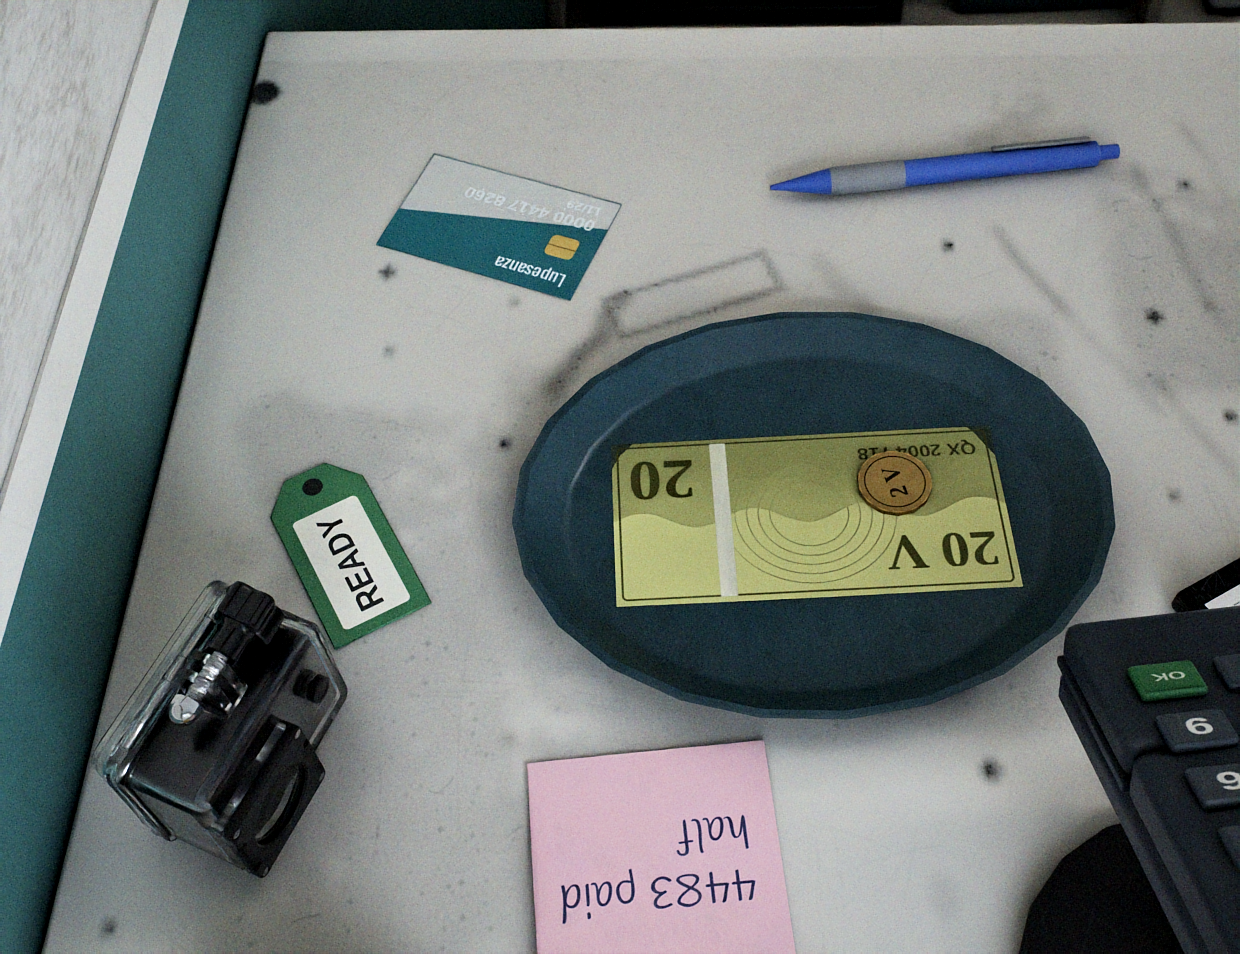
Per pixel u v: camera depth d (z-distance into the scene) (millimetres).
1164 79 628
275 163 623
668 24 1909
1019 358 551
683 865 451
